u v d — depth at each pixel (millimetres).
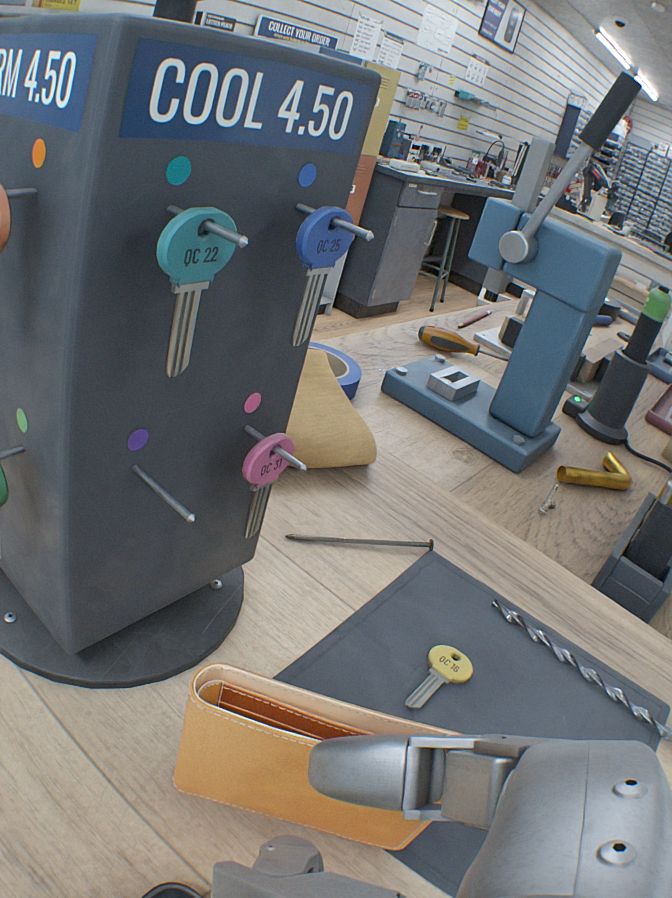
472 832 264
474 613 397
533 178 619
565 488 692
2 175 191
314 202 234
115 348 201
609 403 814
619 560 510
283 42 2365
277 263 238
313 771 179
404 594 400
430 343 939
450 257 3981
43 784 236
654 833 76
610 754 109
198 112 171
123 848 222
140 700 289
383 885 234
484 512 612
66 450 208
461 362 929
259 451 266
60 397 198
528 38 4095
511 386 696
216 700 229
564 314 630
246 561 349
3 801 222
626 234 4350
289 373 285
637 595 505
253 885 104
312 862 128
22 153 178
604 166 6228
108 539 249
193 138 176
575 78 5040
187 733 222
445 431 732
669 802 85
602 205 4553
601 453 796
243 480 303
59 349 190
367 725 221
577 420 854
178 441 251
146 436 234
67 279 176
